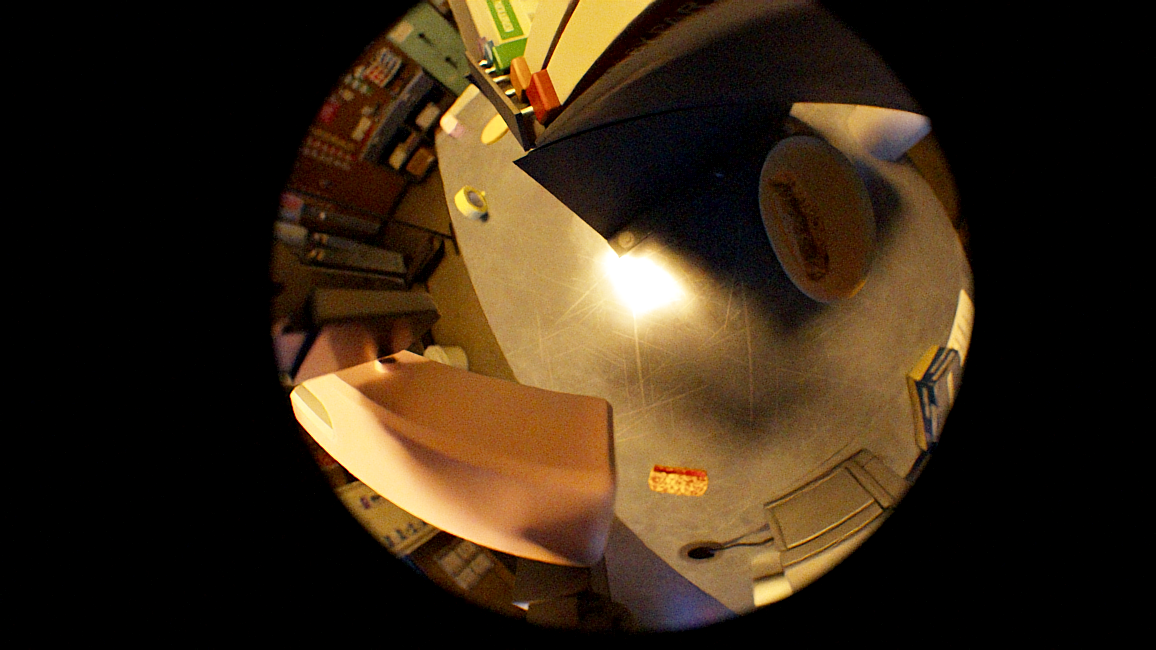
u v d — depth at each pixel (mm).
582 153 134
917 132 96
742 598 145
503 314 304
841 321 191
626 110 75
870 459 130
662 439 233
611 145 141
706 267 239
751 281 225
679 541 206
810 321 203
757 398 211
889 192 172
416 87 1109
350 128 1037
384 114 1097
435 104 1599
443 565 768
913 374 138
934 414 92
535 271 295
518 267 303
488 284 317
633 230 261
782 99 117
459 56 1102
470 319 1602
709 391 226
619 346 257
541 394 55
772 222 204
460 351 1571
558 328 279
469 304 1617
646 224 258
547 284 288
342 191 1437
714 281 236
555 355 277
